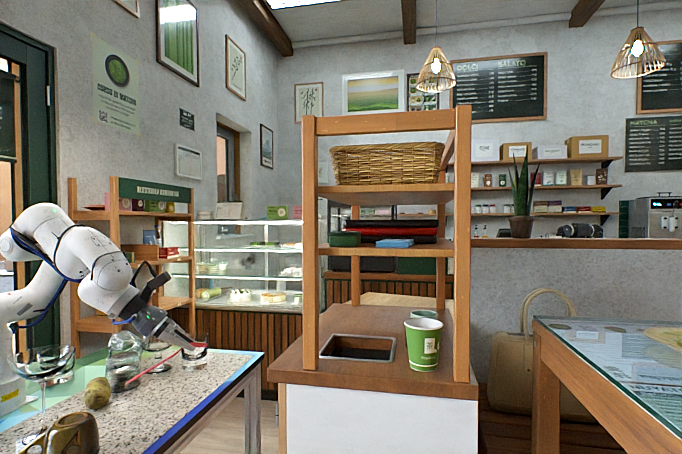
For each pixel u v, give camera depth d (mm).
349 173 766
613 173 4096
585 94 4133
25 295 943
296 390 749
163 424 823
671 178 3980
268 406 2462
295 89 4818
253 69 4177
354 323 1082
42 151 1856
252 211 4157
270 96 4667
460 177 668
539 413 725
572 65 4153
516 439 856
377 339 944
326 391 736
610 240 1090
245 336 2525
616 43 4056
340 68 4711
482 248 1168
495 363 975
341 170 766
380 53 4600
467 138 664
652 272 1071
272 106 4732
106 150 2196
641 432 399
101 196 2162
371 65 4627
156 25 2605
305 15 4168
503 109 4302
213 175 3354
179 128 2871
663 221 3617
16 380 893
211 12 3319
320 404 739
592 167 4138
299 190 4869
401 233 889
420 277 2288
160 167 2659
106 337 2199
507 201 4335
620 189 4085
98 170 2141
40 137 1846
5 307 889
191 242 2542
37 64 1831
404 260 2308
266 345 2494
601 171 4000
